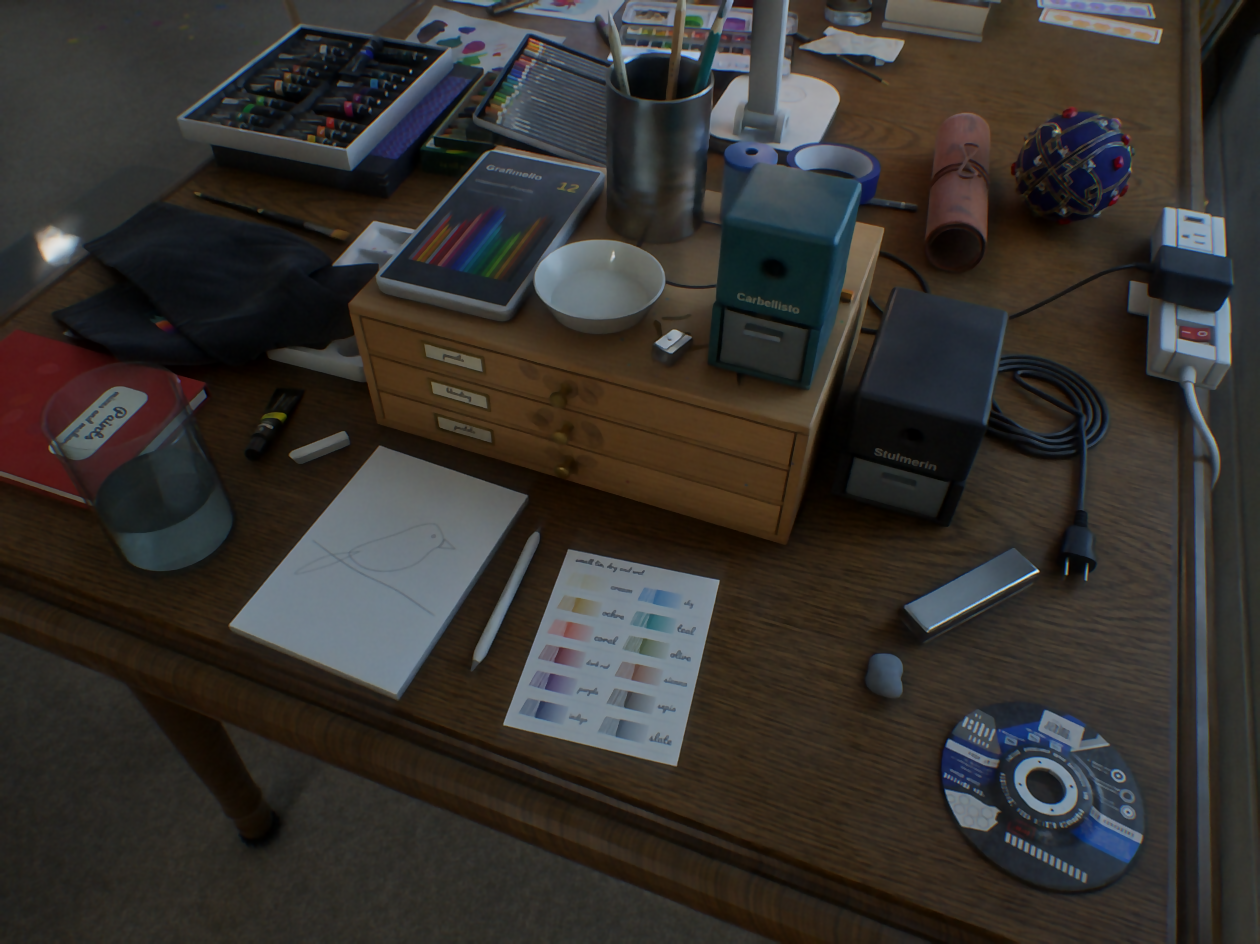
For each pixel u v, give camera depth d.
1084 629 0.644
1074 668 0.623
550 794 0.574
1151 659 0.628
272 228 0.889
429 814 1.335
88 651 0.640
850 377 0.810
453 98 1.071
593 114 1.025
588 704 0.602
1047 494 0.724
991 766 0.572
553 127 0.987
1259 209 1.972
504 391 0.682
